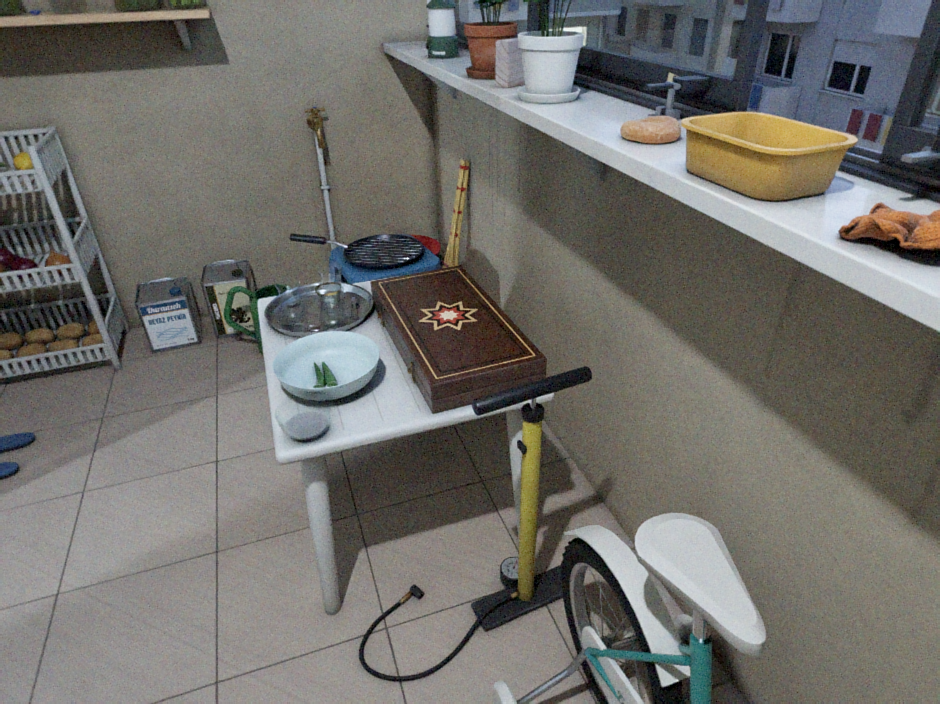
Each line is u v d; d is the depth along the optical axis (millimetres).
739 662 1135
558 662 1206
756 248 894
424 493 1597
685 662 804
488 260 2042
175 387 2021
